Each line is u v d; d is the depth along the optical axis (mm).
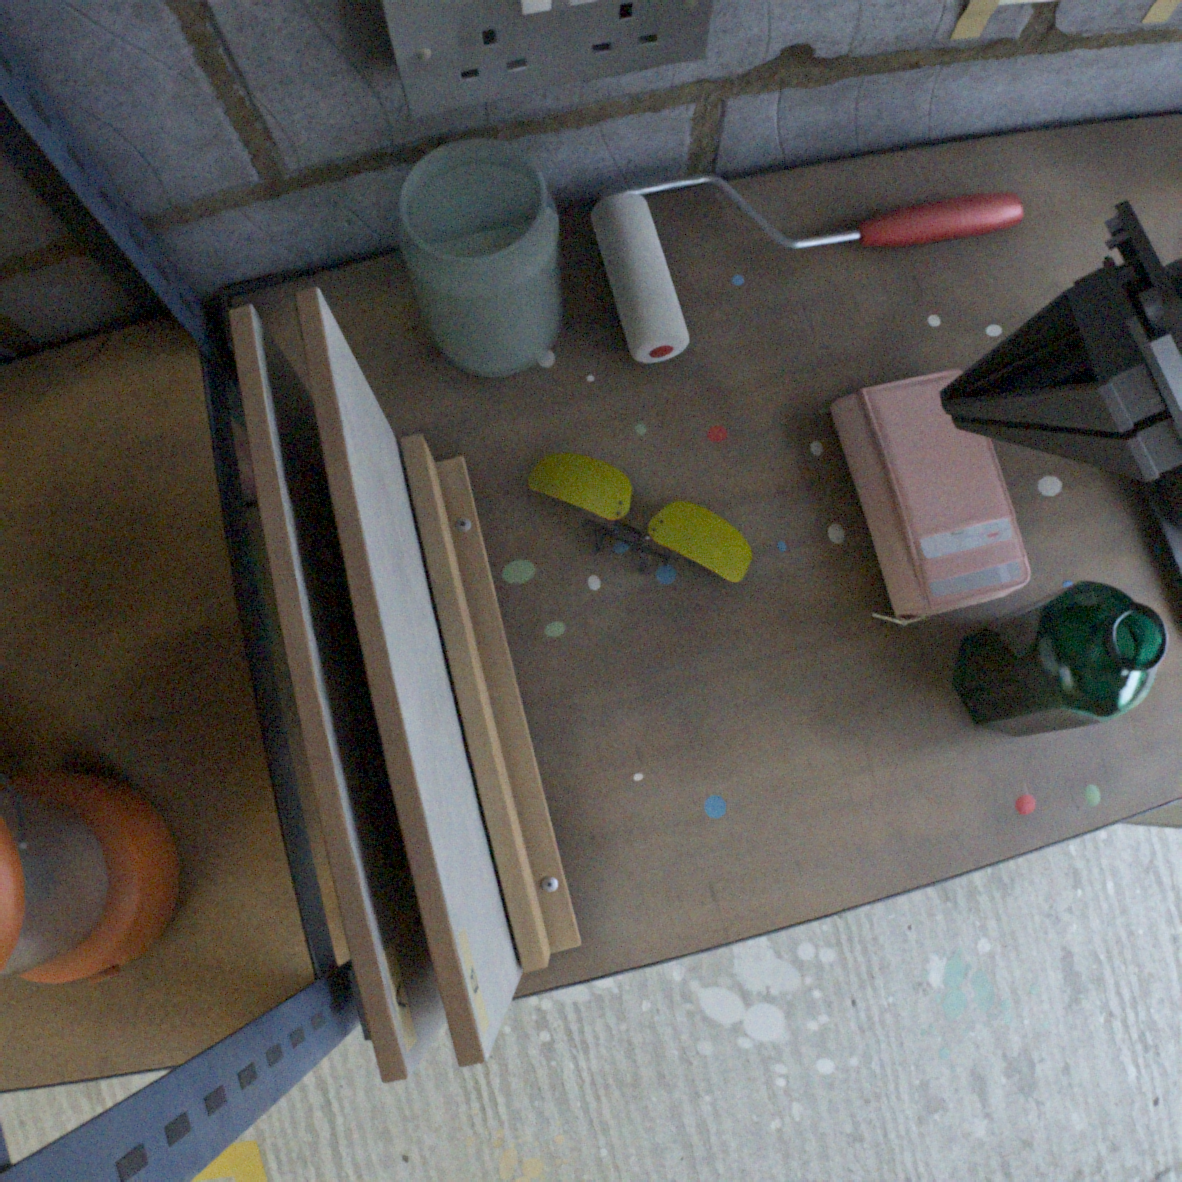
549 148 568
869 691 561
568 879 539
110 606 570
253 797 548
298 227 578
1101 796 548
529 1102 1338
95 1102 1327
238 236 569
